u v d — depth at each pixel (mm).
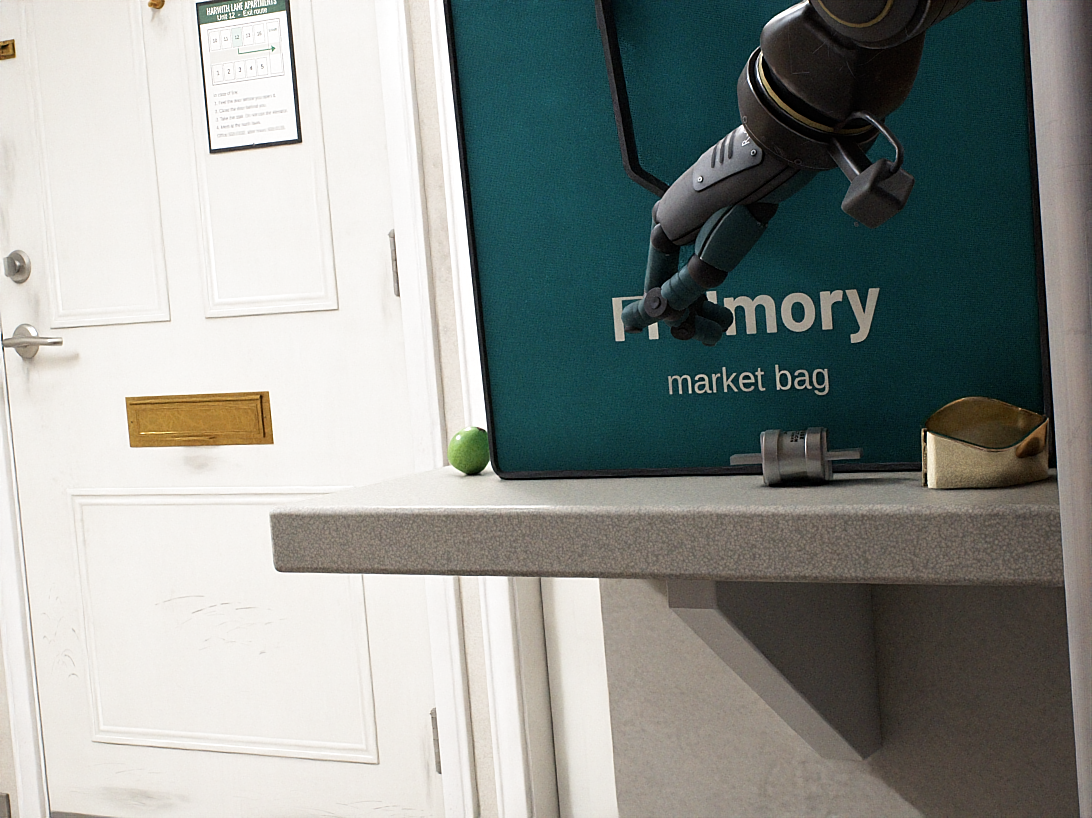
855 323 1070
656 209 957
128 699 3751
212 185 3524
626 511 1018
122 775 3778
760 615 1132
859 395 1073
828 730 1215
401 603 3404
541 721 3329
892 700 1267
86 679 3795
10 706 3888
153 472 3662
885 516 945
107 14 3608
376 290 3365
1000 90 1021
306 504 1136
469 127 1162
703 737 1340
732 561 989
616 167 1122
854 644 1241
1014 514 913
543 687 3338
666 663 1349
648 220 1117
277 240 3462
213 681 3638
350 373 3410
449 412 3312
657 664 1352
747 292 1095
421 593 3380
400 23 3265
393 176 3302
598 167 1127
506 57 1146
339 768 3509
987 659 1232
